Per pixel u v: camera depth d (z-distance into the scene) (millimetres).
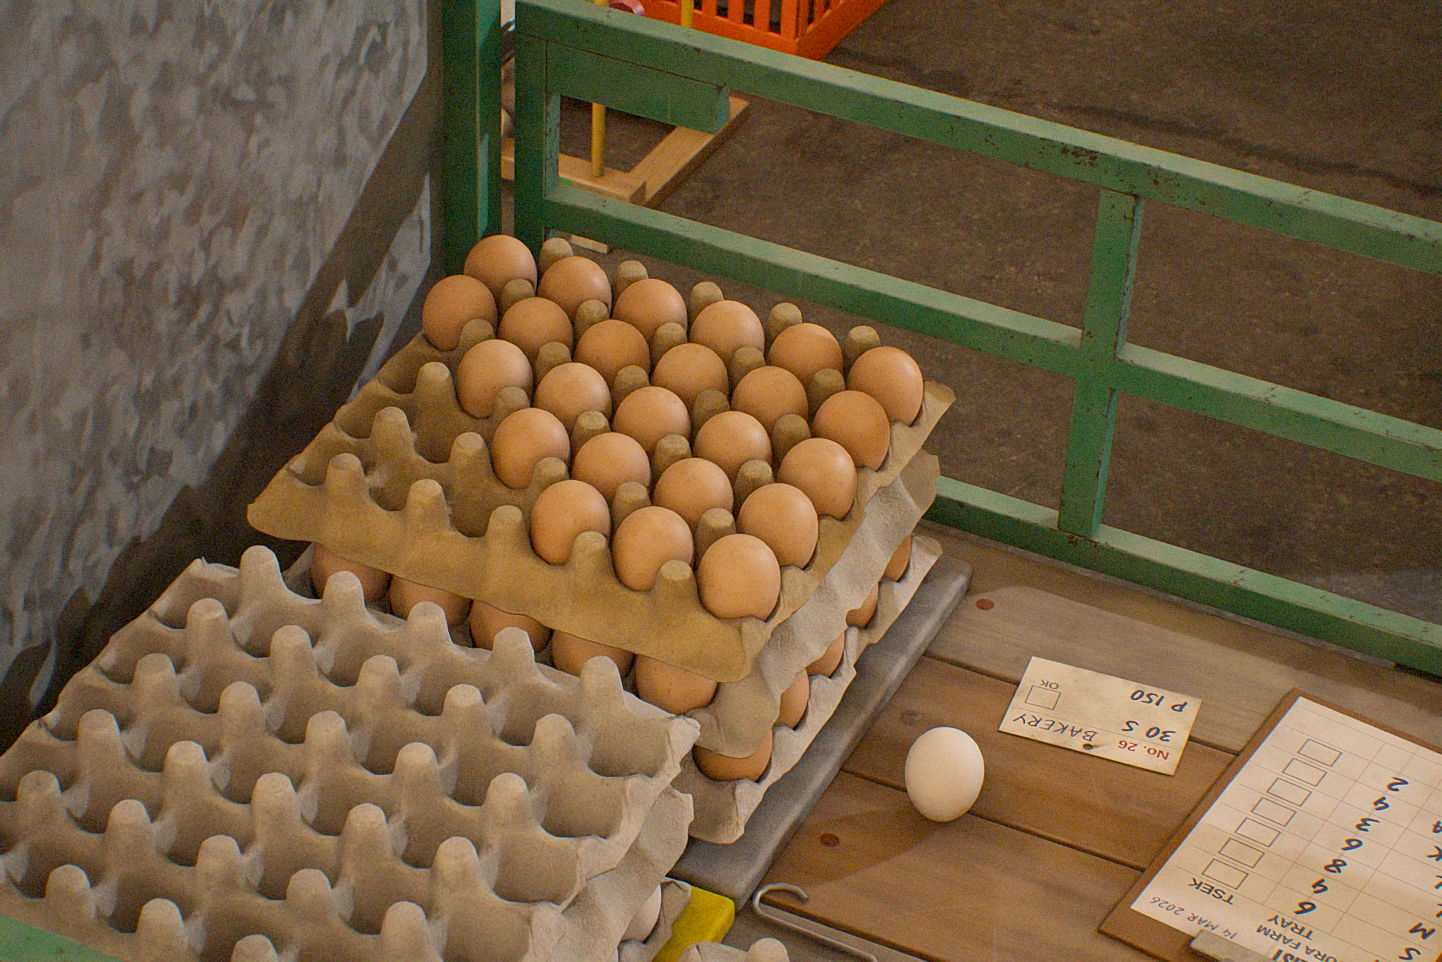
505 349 1778
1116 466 2850
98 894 1470
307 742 1539
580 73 1912
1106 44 3465
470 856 1468
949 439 2873
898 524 1830
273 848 1505
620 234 1963
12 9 1483
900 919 1700
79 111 1560
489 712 1582
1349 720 1838
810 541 1685
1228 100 3378
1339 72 3434
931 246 3128
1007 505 1958
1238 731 1832
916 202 3192
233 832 1522
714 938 1664
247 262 1757
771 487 1684
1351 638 1889
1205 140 3310
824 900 1709
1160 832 1762
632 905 1577
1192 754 1815
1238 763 1805
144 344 1680
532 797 1535
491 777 1567
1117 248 1817
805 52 3370
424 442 1774
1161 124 3333
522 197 1981
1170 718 1838
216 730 1563
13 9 1484
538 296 1858
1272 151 3297
